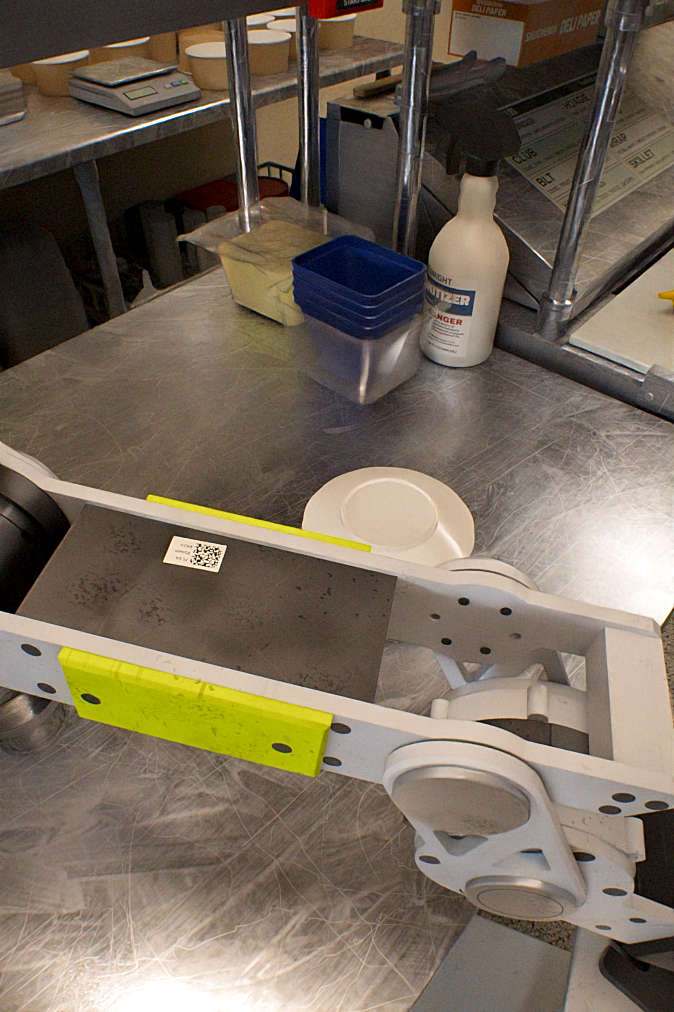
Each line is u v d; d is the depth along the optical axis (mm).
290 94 1743
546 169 938
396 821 466
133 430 756
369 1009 390
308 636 218
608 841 238
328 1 508
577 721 264
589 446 743
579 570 621
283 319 899
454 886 285
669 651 1602
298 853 451
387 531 572
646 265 1038
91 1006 389
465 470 714
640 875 276
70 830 459
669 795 194
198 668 204
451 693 293
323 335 779
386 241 980
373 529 573
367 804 474
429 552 563
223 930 418
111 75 1536
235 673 204
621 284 947
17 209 2122
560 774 198
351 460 724
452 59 3383
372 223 978
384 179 924
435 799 203
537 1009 1102
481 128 677
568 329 860
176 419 770
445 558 564
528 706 264
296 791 480
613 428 765
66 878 438
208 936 416
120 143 1458
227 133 2585
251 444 740
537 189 908
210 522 243
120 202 2385
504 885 244
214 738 216
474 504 679
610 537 650
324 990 396
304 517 602
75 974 400
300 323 905
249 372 834
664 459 729
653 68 1230
